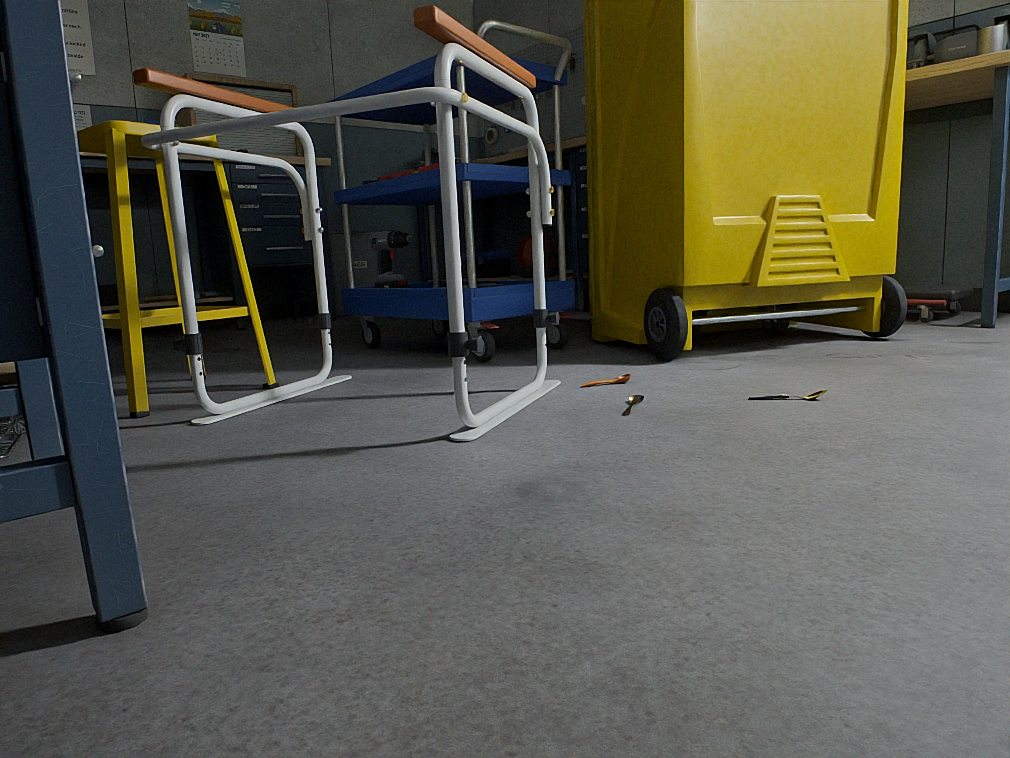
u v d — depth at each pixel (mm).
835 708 442
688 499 837
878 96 1928
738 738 421
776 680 476
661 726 436
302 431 1278
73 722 461
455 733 439
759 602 584
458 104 1061
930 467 905
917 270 2946
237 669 520
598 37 2091
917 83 2325
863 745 407
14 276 537
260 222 3531
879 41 1896
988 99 2590
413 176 2044
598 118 2138
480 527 781
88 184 3429
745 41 1768
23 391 946
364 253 4195
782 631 537
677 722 439
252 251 3521
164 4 3612
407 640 552
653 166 1901
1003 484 826
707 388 1495
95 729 453
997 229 2193
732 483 885
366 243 4194
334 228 4412
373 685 494
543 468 988
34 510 534
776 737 419
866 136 1939
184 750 431
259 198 3514
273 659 532
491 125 4930
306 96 4192
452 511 835
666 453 1031
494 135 4866
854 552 668
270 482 980
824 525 737
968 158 2728
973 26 2611
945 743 403
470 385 1665
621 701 463
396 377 1833
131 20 3518
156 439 1267
